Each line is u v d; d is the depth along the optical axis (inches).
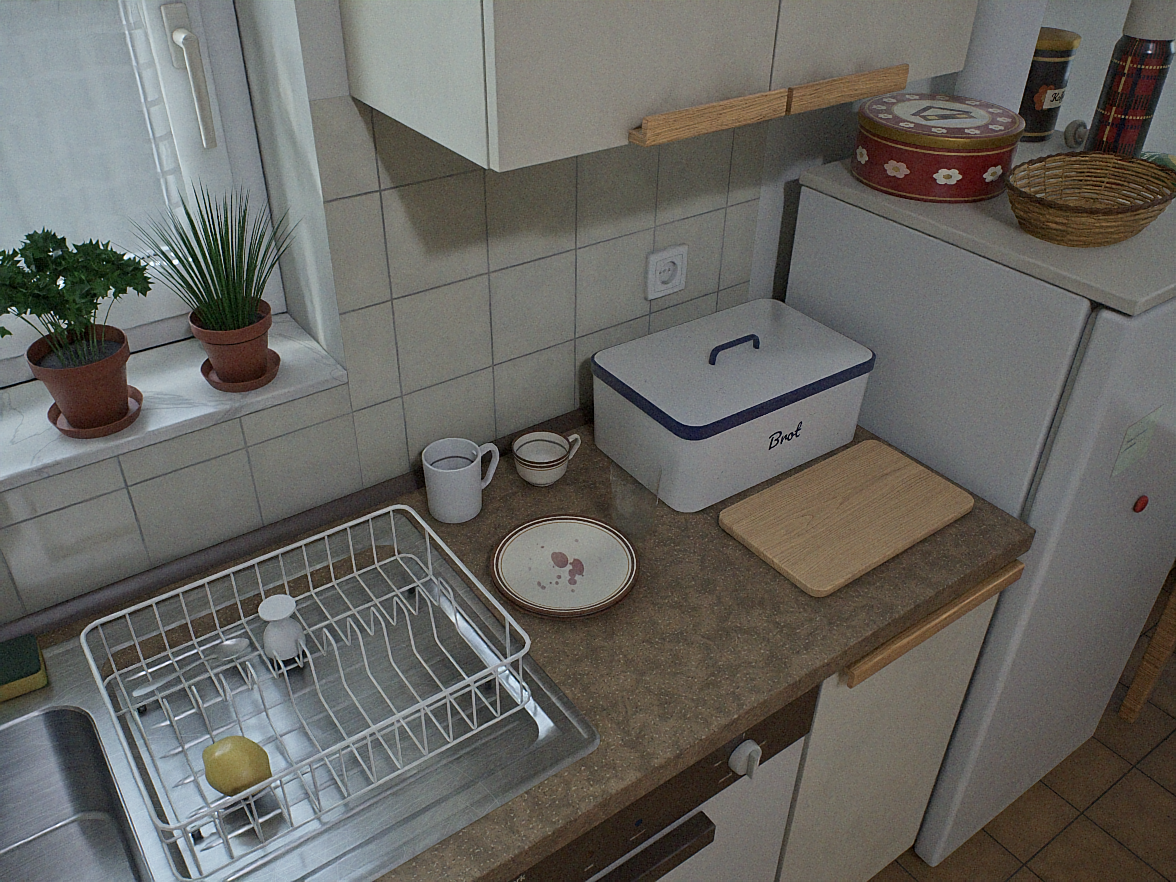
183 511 49.91
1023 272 51.41
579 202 55.59
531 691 44.71
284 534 53.32
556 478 56.81
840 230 60.64
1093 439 51.48
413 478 57.12
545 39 34.69
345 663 46.30
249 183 52.08
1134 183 56.23
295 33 42.61
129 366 51.51
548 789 40.53
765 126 61.45
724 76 40.38
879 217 57.94
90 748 44.70
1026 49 61.00
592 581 50.00
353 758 41.87
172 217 44.56
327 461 53.73
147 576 49.79
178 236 49.02
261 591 47.52
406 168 48.25
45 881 44.03
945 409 58.45
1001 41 60.63
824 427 59.10
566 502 56.41
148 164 46.69
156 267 49.70
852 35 43.66
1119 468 55.65
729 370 57.11
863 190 58.90
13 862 44.77
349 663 46.30
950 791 68.84
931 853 72.70
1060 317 50.51
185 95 47.45
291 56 43.86
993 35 60.67
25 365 49.72
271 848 38.35
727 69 40.30
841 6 42.43
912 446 61.49
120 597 49.16
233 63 48.80
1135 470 57.59
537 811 39.67
